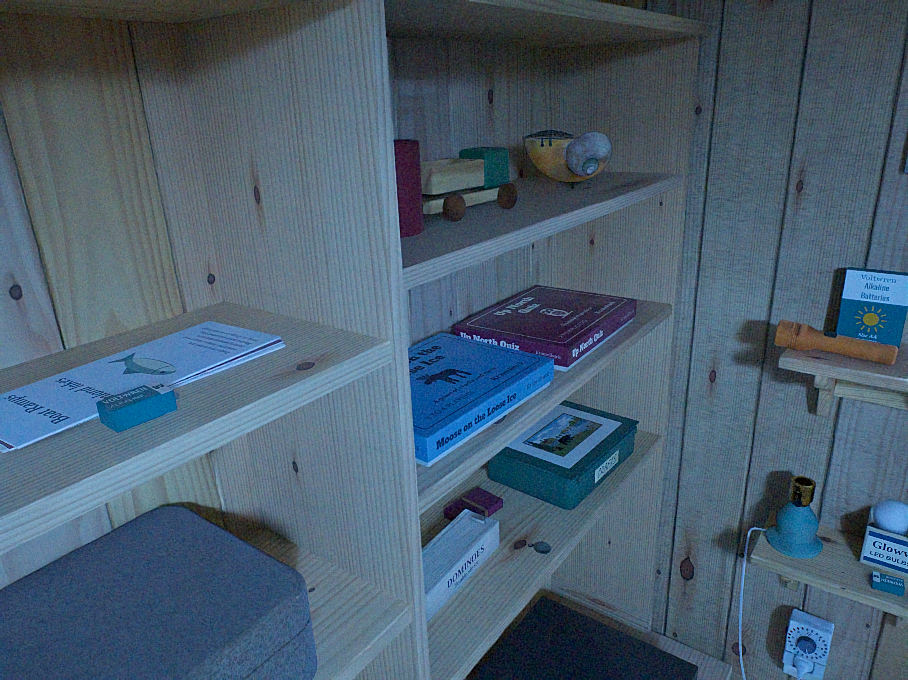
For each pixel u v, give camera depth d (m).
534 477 1.124
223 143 0.643
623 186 1.029
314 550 0.774
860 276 1.035
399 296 0.580
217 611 0.550
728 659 1.446
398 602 0.697
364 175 0.545
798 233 1.105
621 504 1.439
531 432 1.224
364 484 0.676
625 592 1.507
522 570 0.969
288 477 0.759
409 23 0.712
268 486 0.792
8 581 0.596
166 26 0.623
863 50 0.978
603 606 1.560
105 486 0.396
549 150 0.996
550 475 1.099
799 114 1.052
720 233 1.181
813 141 1.052
